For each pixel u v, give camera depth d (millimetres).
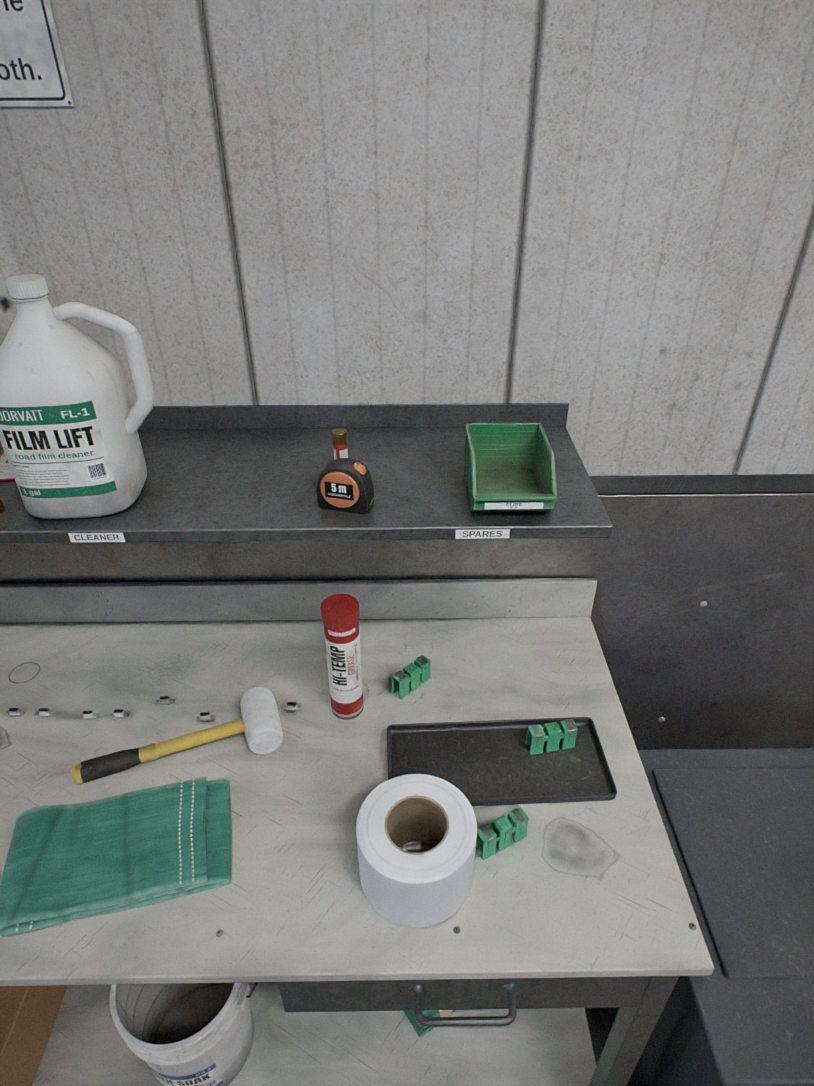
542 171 928
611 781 1031
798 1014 986
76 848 946
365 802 899
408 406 1111
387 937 860
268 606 1334
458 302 1026
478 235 973
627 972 832
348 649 1060
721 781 1299
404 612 1347
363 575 1317
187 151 910
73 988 1415
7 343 804
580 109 888
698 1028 1036
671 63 862
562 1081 1283
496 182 935
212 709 1167
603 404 1122
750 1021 979
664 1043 1198
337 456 961
